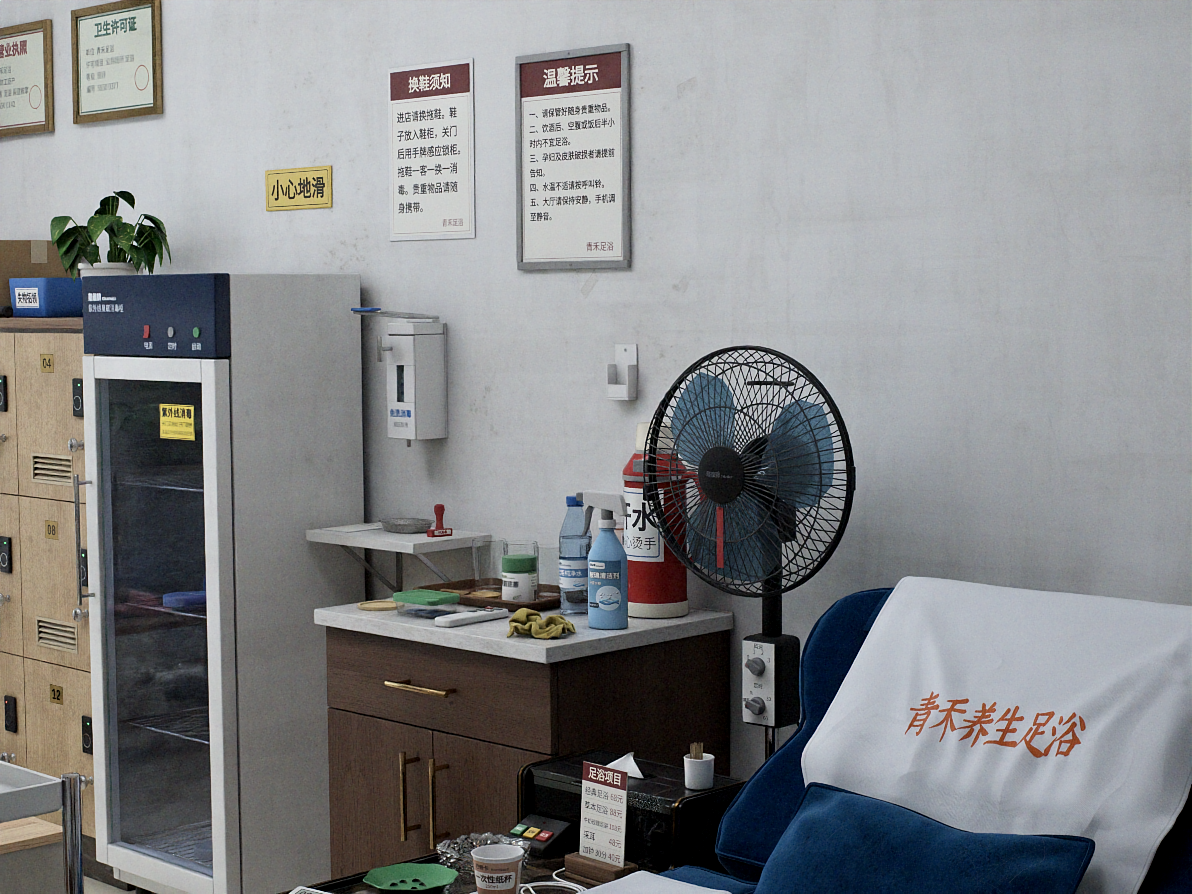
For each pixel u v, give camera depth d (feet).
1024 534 11.297
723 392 12.772
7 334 16.386
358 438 15.081
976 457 11.489
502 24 13.973
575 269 13.617
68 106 17.865
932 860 8.669
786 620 12.520
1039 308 11.148
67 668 16.033
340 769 13.120
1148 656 8.978
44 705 16.312
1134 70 10.662
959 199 11.470
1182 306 10.549
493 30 14.039
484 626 12.373
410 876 10.190
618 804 10.084
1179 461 10.611
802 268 12.279
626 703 12.176
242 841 14.489
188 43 16.553
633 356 13.274
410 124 14.678
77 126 17.781
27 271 17.390
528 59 13.764
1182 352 10.564
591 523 13.647
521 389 14.046
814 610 12.363
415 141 14.650
